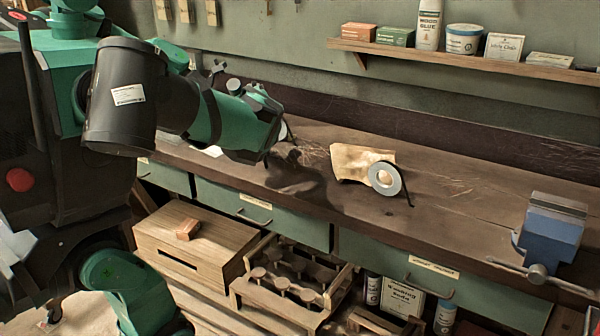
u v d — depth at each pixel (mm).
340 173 1239
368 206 1138
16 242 767
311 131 1533
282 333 1599
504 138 1289
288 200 1204
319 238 1223
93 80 632
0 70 596
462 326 1514
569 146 1200
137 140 574
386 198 1167
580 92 1118
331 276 1678
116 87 571
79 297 2069
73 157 691
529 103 1197
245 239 1817
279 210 1264
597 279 893
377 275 1620
